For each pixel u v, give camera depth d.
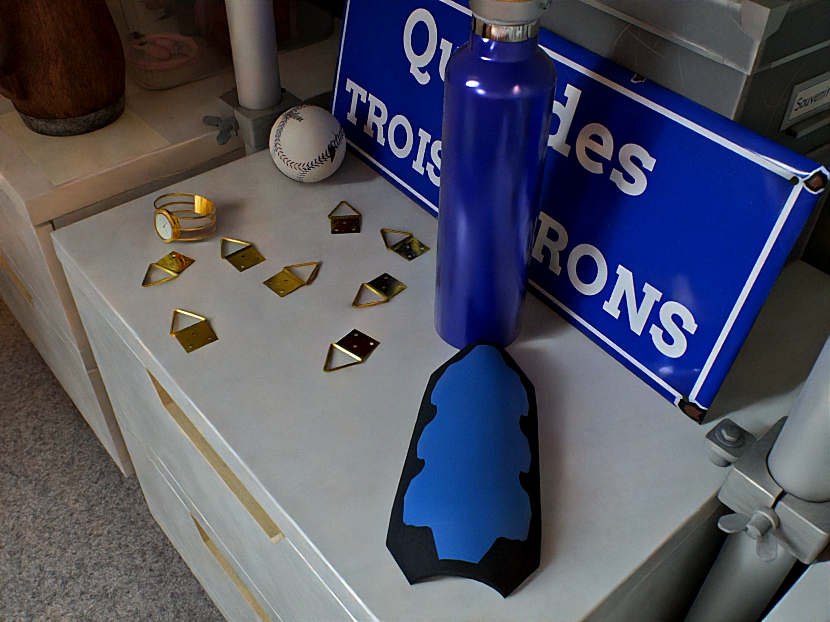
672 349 0.558
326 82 0.947
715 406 0.574
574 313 0.624
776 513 0.474
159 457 0.777
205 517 0.724
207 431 0.566
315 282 0.670
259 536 0.587
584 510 0.506
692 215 0.522
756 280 0.498
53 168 0.795
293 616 0.617
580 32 0.567
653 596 0.563
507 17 0.448
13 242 0.926
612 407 0.572
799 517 0.462
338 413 0.563
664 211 0.538
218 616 1.037
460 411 0.528
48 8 0.753
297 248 0.704
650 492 0.518
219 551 0.779
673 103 0.517
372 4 0.737
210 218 0.734
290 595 0.593
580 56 0.567
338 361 0.601
